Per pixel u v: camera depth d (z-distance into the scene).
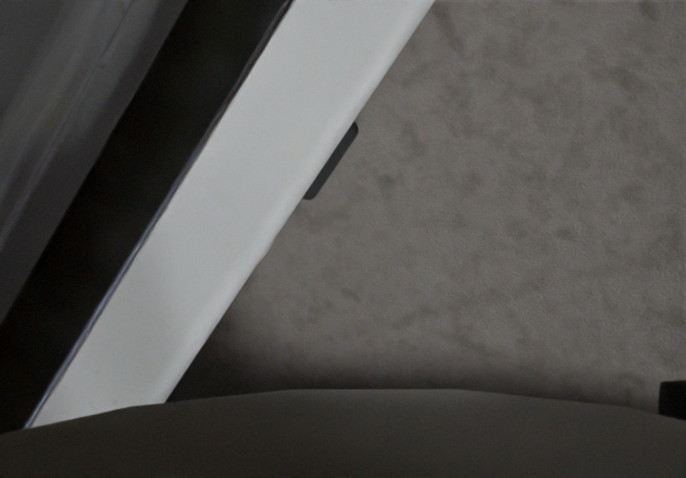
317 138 0.265
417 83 0.367
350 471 0.055
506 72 0.358
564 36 0.350
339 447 0.057
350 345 0.398
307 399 0.063
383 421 0.060
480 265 0.377
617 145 0.355
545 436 0.059
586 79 0.352
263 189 0.272
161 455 0.058
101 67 0.269
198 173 0.274
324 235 0.389
